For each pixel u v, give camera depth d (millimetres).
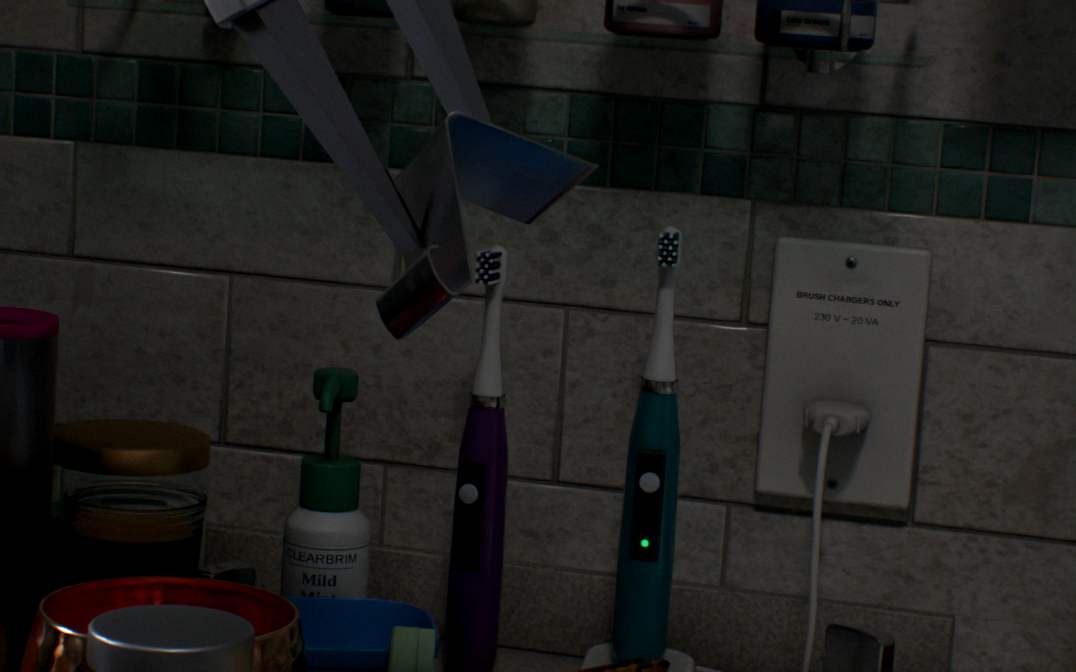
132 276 1388
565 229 1323
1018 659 1294
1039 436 1276
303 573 1278
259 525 1388
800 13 1182
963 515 1291
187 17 1360
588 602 1333
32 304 1405
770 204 1295
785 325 1288
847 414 1252
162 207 1378
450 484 1358
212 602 1140
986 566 1292
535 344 1336
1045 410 1274
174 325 1385
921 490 1295
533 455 1344
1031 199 1263
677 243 1222
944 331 1281
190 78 1364
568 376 1333
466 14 1229
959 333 1280
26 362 1171
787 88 1285
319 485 1278
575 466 1339
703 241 1306
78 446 1269
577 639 1337
